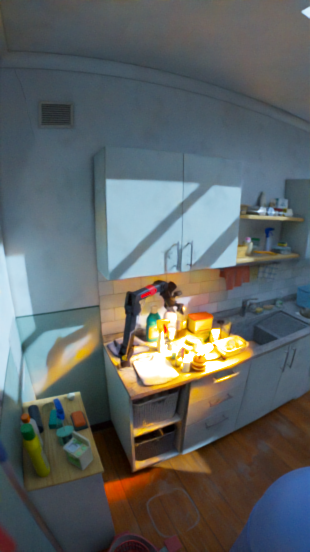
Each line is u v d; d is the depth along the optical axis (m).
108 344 1.709
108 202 1.209
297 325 2.035
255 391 1.778
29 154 1.231
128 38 0.968
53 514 0.812
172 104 1.458
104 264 1.384
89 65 1.173
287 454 1.664
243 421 1.861
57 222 1.413
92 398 1.879
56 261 1.478
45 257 1.443
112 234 1.267
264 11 0.712
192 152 1.621
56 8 0.716
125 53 1.104
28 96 1.122
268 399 1.921
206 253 1.540
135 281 1.724
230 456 1.714
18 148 1.196
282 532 0.527
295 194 1.982
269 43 0.923
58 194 1.367
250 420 1.909
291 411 2.111
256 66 1.157
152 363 1.514
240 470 1.584
